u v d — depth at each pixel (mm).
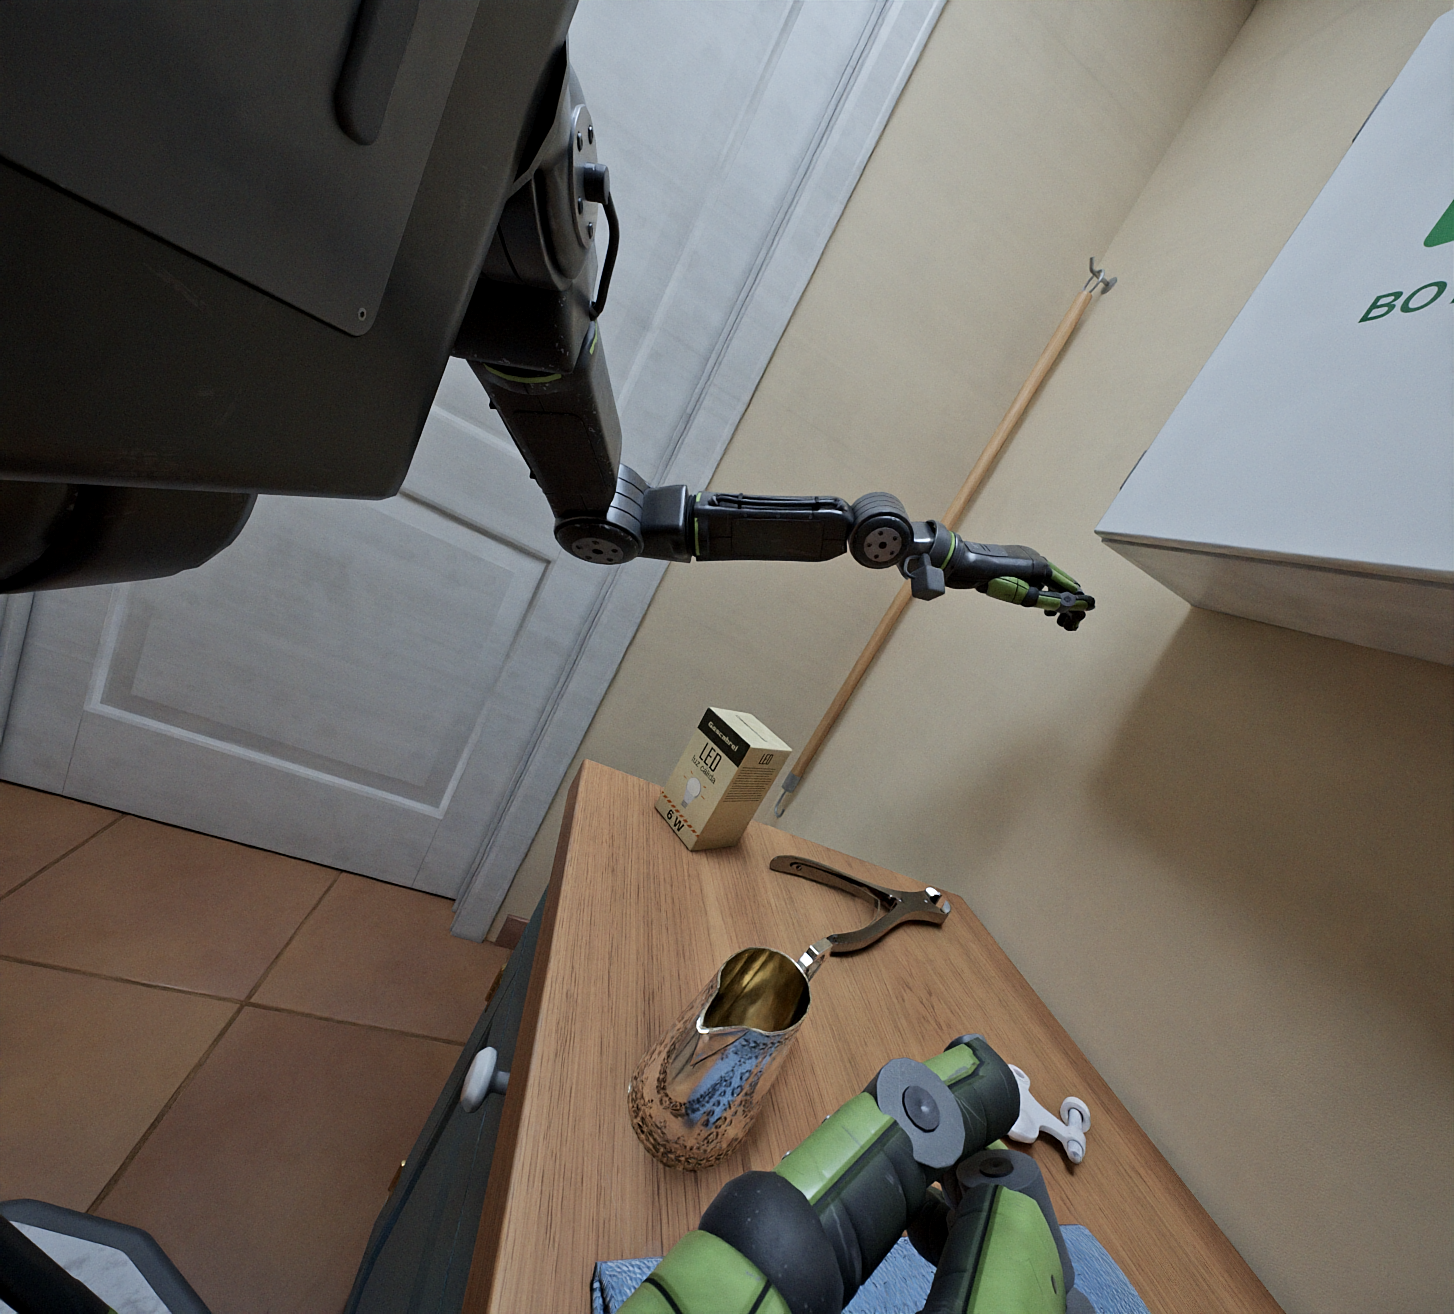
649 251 939
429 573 1046
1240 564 423
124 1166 698
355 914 1143
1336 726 445
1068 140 916
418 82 148
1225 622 552
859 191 889
